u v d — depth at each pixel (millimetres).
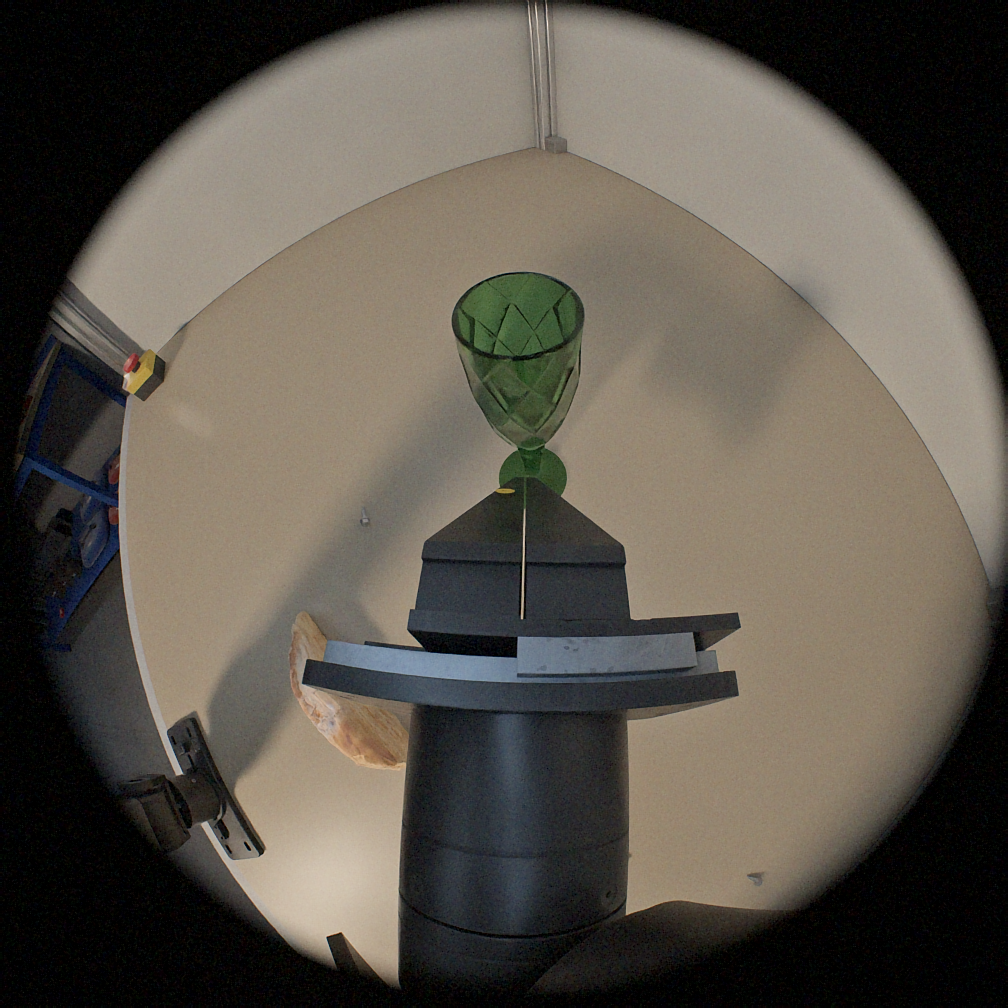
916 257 193
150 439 425
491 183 550
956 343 199
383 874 223
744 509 316
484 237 478
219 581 334
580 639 74
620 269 432
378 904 207
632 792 244
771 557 299
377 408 384
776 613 281
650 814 234
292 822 242
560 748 66
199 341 488
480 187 547
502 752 64
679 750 253
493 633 75
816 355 370
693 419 350
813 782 216
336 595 321
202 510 366
